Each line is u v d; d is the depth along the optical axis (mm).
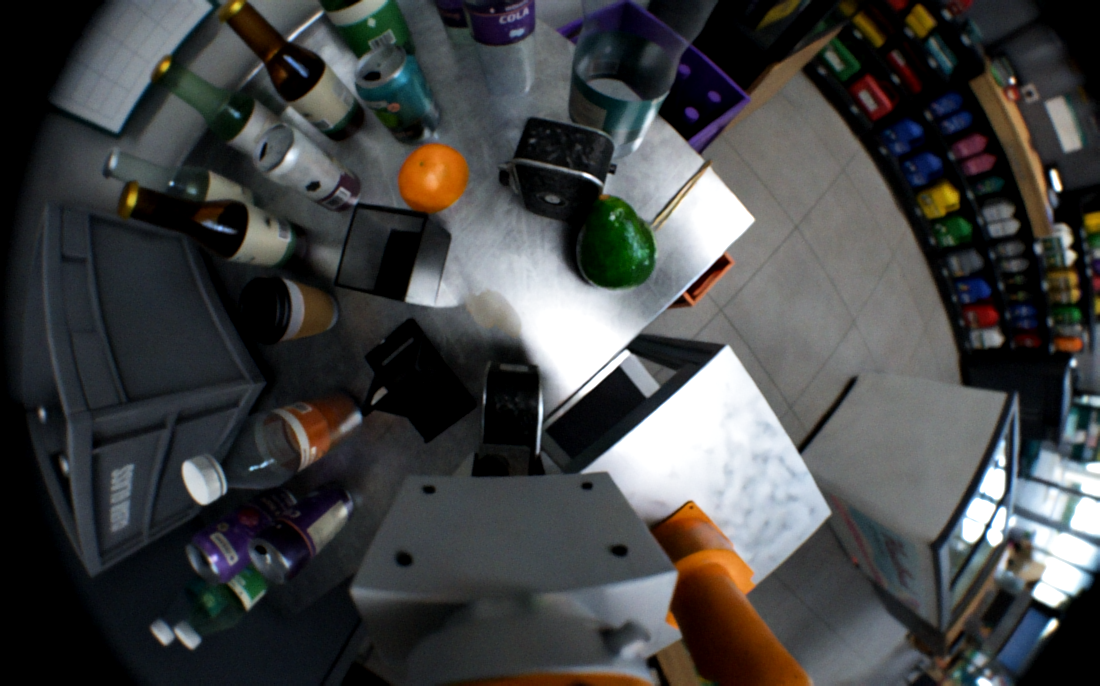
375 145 316
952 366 1397
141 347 149
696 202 343
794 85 1261
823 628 1370
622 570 99
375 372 314
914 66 764
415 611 77
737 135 1236
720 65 696
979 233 1073
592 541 117
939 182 1018
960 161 816
